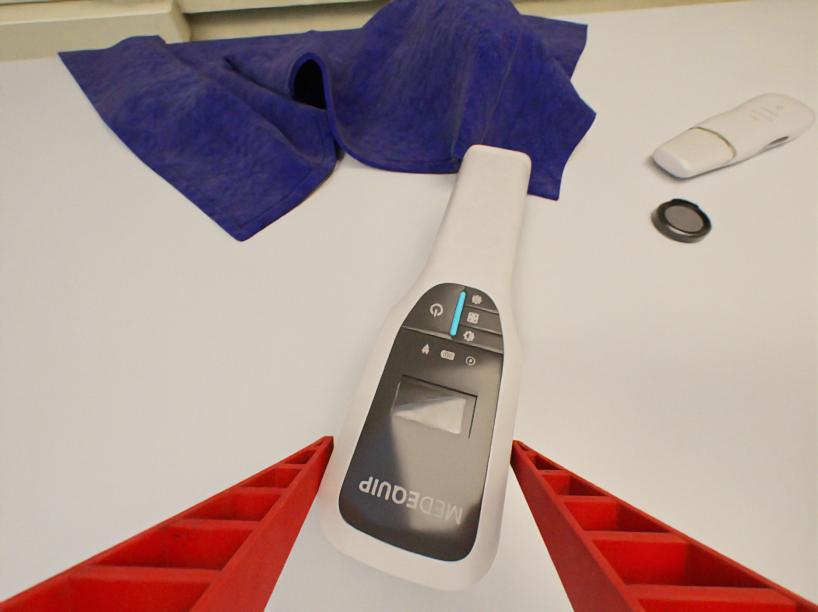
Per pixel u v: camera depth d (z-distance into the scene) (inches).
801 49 15.60
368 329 7.98
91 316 8.11
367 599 5.46
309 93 12.05
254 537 2.85
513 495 6.24
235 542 2.99
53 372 7.38
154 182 10.58
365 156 10.80
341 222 9.76
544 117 9.97
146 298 8.38
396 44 11.59
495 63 8.83
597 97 13.33
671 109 12.93
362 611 5.39
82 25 18.34
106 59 14.05
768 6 18.18
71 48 19.06
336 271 8.85
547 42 15.05
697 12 17.70
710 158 10.24
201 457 6.53
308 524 5.98
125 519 6.00
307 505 4.09
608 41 15.88
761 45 15.78
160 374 7.38
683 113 12.79
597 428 6.86
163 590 2.40
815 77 14.28
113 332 7.89
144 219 9.76
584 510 3.48
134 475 6.36
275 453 6.58
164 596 2.40
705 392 7.26
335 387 7.26
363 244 9.33
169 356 7.60
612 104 13.08
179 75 11.85
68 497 6.17
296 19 21.90
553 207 10.14
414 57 10.71
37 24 17.96
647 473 6.44
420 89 10.71
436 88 10.34
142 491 6.23
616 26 16.74
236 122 10.53
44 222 9.67
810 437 6.80
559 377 7.41
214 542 3.00
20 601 2.21
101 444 6.64
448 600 5.46
